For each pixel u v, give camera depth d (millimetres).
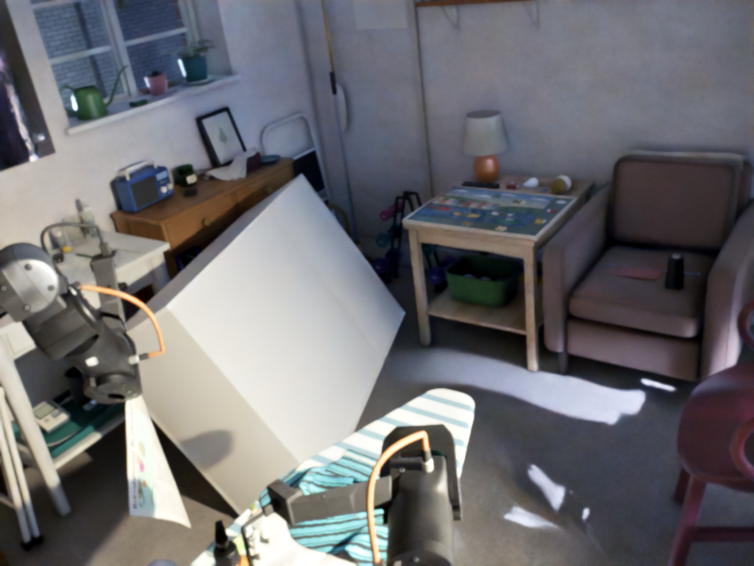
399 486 720
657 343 2574
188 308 2105
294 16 3684
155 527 2435
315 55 3770
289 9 3645
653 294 2567
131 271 2612
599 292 2632
